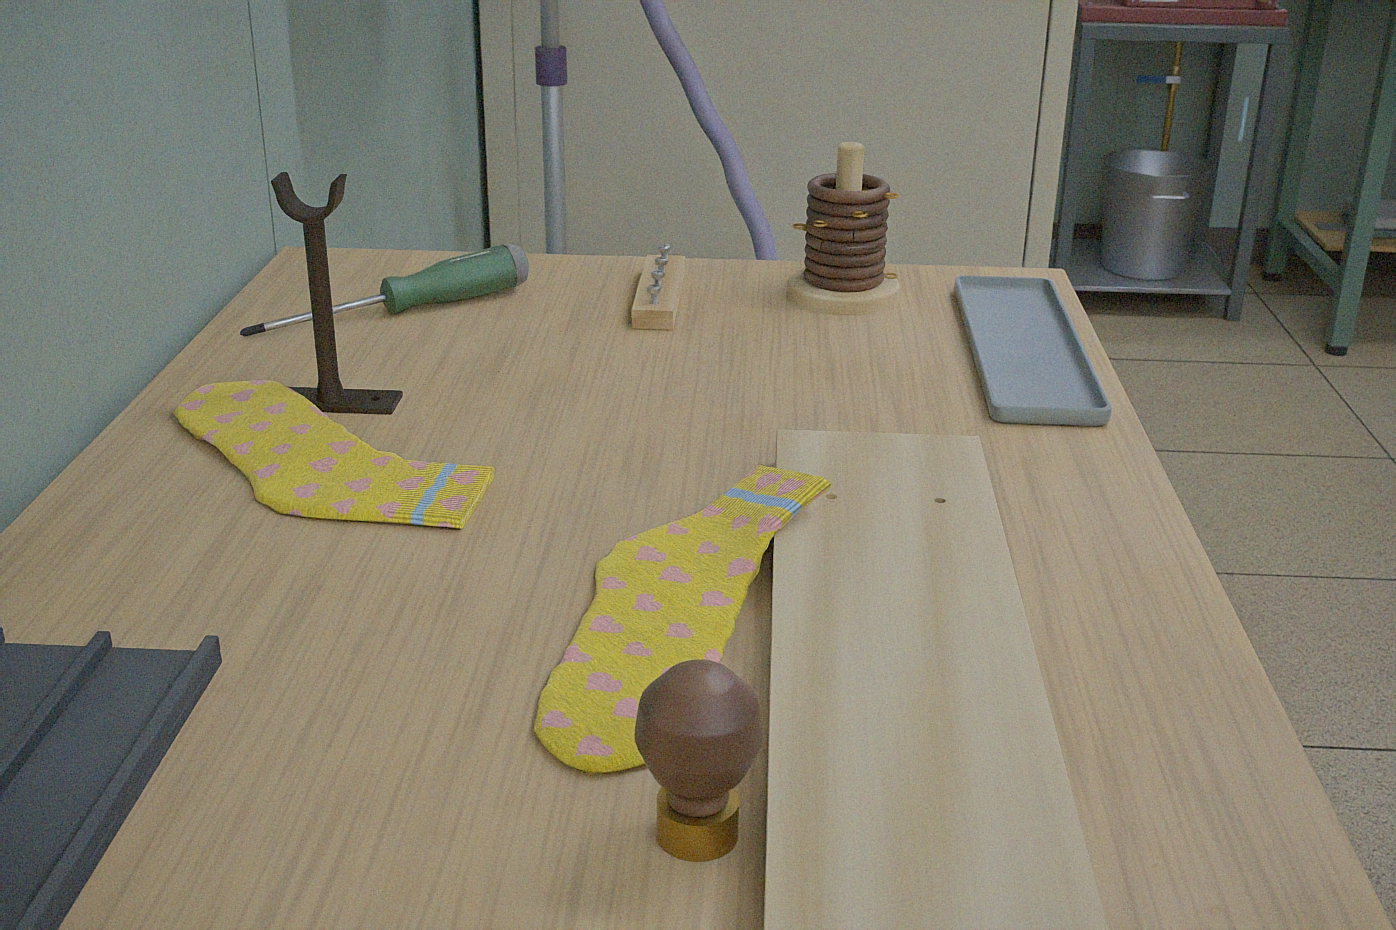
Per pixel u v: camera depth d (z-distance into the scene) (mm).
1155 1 3090
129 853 549
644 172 1999
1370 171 2993
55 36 828
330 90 1336
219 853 550
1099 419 894
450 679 652
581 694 631
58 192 838
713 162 1989
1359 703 2021
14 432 798
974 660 634
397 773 593
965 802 550
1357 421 2857
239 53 1110
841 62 1926
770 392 939
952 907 500
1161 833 567
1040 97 1945
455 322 1043
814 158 1980
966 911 499
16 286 795
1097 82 3537
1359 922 525
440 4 1751
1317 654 2128
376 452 839
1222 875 546
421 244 1698
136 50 933
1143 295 3484
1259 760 608
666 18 1680
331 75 1338
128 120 925
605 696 630
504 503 801
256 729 618
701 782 527
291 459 824
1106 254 3405
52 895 509
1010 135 1954
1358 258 3068
